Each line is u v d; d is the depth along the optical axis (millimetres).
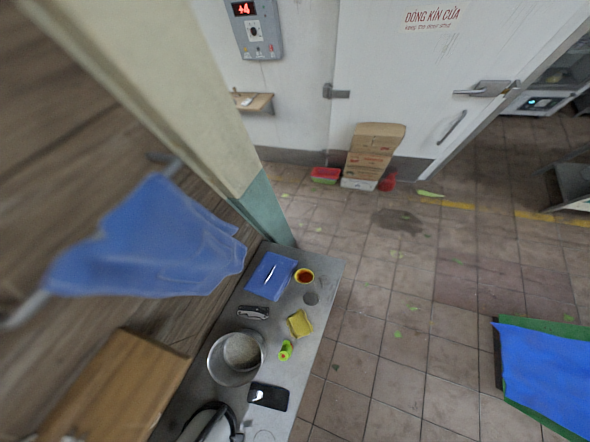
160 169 357
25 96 196
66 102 223
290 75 1348
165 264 339
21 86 192
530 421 1051
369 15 915
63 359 317
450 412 1105
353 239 1745
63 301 289
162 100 286
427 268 1536
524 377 933
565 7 747
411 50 994
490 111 1219
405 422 1105
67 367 327
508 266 1474
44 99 208
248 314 798
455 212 1766
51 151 226
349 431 1113
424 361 1237
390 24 924
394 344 1302
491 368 1182
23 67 189
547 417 800
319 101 1476
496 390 1129
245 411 648
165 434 641
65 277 210
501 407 1092
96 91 242
